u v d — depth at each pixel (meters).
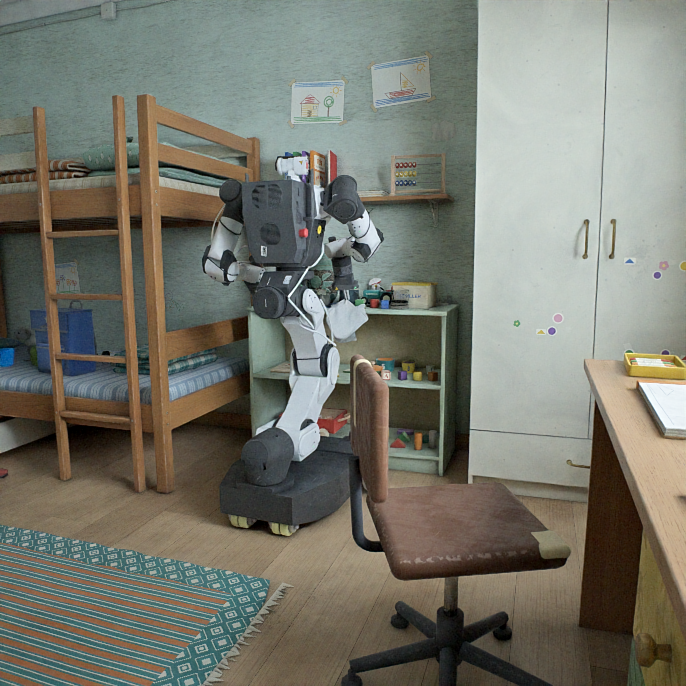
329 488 2.141
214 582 1.755
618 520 1.463
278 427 2.211
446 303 2.819
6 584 1.729
